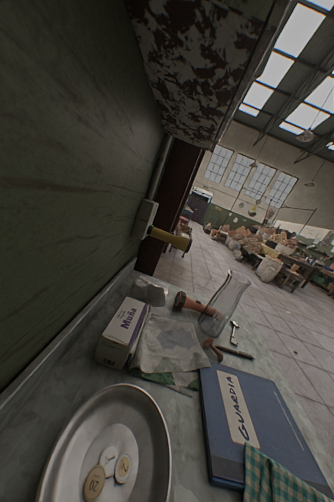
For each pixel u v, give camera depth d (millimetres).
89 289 315
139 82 207
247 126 9333
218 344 432
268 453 243
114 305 420
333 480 255
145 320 357
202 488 198
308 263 4756
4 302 138
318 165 9687
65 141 135
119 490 175
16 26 82
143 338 320
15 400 181
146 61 192
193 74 183
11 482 158
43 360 211
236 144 9755
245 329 538
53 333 243
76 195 174
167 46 162
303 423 321
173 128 347
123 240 410
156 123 319
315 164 9686
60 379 243
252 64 146
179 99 239
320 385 1445
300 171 9881
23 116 100
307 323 2600
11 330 158
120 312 319
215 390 300
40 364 206
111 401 235
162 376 298
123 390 244
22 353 189
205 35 137
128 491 176
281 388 378
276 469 212
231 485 203
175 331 403
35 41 91
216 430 245
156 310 463
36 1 85
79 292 276
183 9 125
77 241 210
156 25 146
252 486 205
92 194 202
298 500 203
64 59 110
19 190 114
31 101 101
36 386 217
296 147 9429
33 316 183
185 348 370
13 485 157
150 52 177
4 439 178
